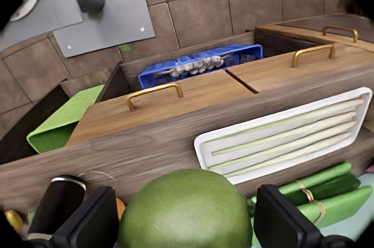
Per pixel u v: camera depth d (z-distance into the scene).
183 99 0.352
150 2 0.805
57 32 0.780
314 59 0.387
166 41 0.924
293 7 0.928
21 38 0.291
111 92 0.622
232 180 0.354
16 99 0.924
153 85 0.943
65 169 0.279
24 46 0.786
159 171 0.321
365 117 0.354
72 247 0.051
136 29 0.850
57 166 0.272
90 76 0.856
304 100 0.290
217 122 0.282
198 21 0.896
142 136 0.270
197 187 0.078
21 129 0.542
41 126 0.567
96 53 0.889
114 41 0.861
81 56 0.881
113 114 0.362
